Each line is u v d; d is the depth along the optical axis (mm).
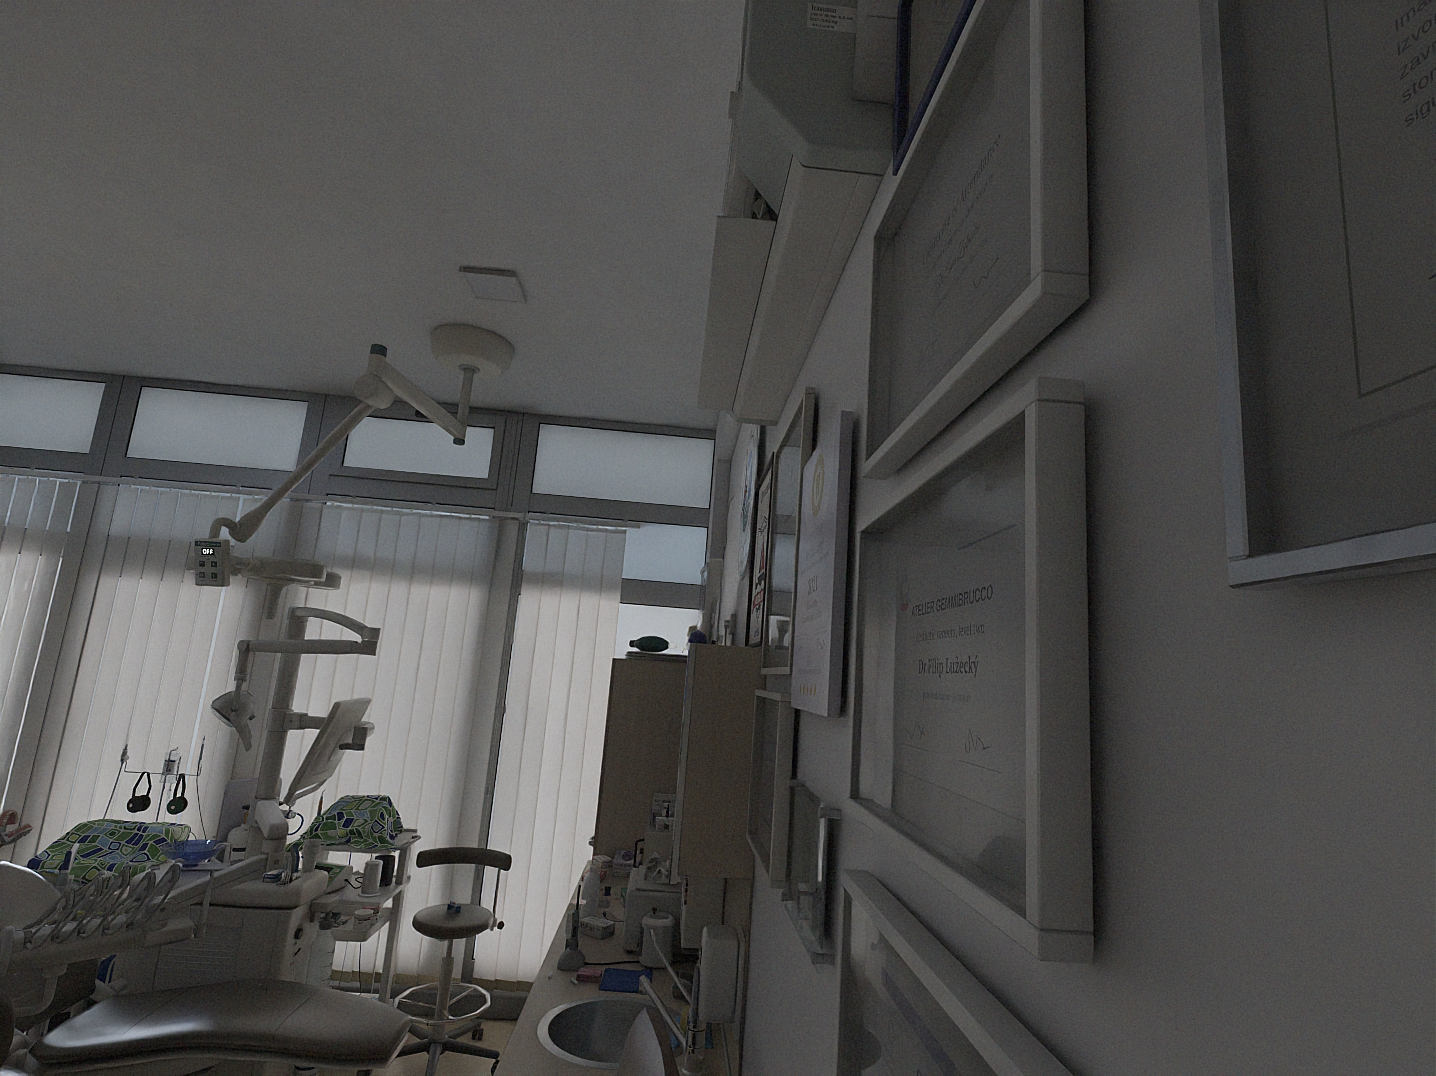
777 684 1662
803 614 1242
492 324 3482
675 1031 1879
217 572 2715
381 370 2838
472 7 1794
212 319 3667
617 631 4493
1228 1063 305
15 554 4209
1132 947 371
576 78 1986
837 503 1048
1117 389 427
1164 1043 343
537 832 4135
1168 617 365
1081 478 432
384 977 3709
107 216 2825
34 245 3084
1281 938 284
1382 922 246
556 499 4594
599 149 2251
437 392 4440
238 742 4124
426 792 4136
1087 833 397
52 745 4051
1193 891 333
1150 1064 351
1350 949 256
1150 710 373
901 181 807
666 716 3914
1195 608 347
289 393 4608
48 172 2579
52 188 2672
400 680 4233
